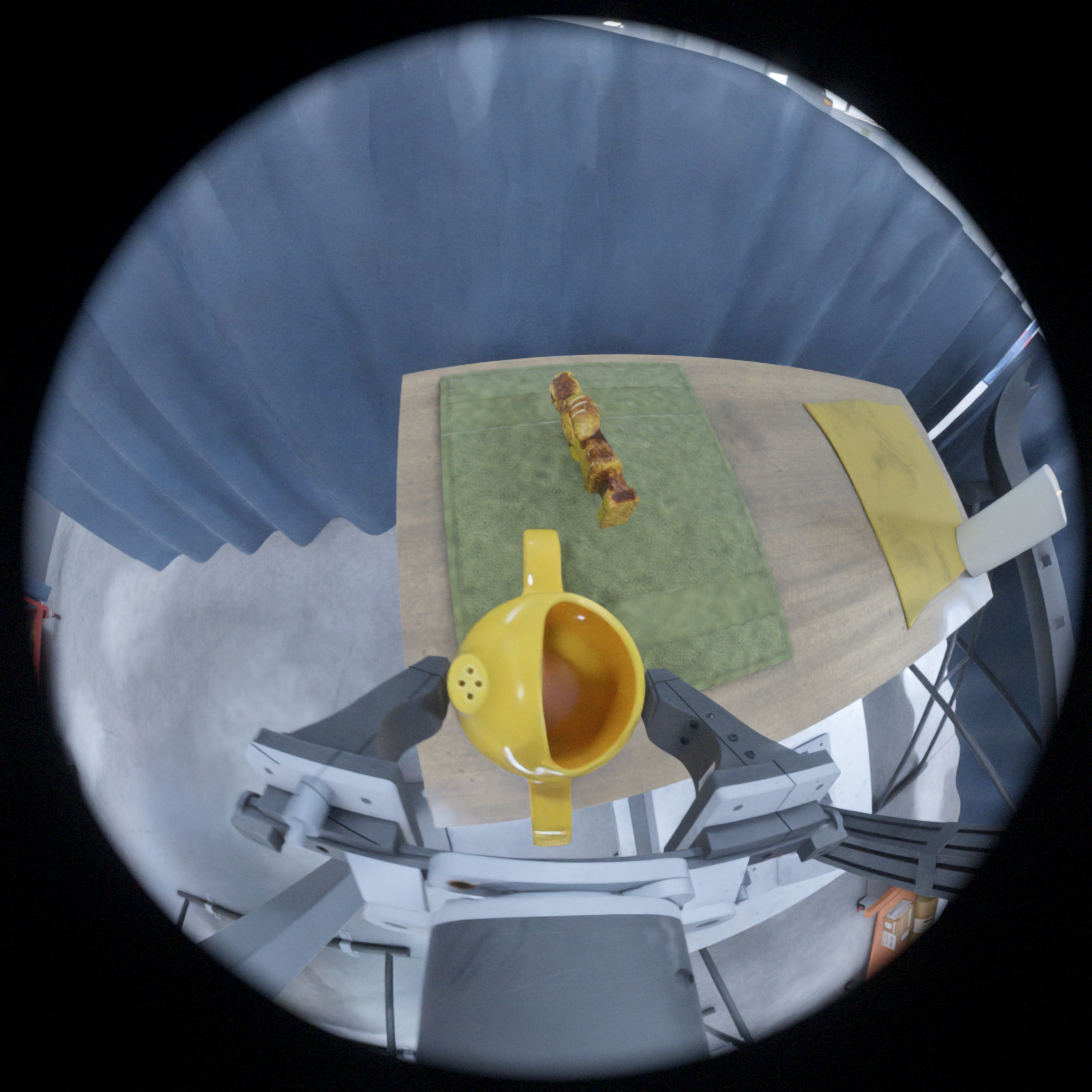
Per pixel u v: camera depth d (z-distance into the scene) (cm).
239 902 54.4
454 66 12.7
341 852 6.5
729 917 5.6
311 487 78.8
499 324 46.2
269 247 26.4
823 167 23.5
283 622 95.0
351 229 31.2
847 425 34.5
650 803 46.9
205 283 24.3
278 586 98.8
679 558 26.1
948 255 29.3
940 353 51.3
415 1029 43.2
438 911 5.1
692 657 23.5
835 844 6.9
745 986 54.8
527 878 5.4
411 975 56.0
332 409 54.5
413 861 6.7
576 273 44.4
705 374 34.4
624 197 33.8
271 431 58.8
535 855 78.1
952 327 43.1
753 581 25.8
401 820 7.4
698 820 8.1
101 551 91.7
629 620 24.2
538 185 29.0
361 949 56.0
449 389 30.4
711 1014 49.5
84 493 42.2
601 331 56.1
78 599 80.4
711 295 45.8
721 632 24.3
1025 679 50.3
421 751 20.4
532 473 27.7
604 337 57.2
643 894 5.4
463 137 21.1
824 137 18.8
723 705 22.8
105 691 70.6
